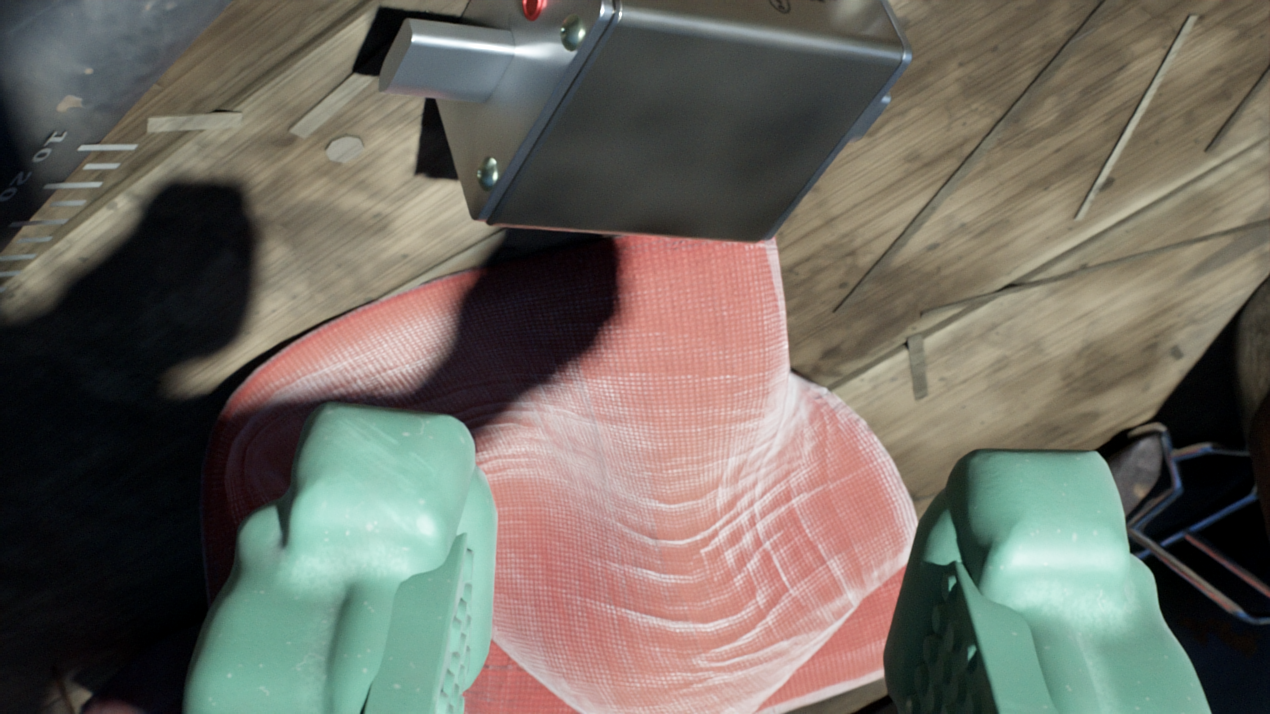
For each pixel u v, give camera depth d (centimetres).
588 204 24.8
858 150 30.9
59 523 33.7
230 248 28.0
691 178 24.9
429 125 26.9
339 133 26.5
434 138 27.2
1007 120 31.3
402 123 26.7
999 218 34.2
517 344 32.0
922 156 31.6
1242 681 50.8
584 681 35.8
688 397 32.1
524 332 31.7
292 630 14.4
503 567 36.4
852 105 24.6
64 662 38.9
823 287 34.5
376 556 14.8
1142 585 15.8
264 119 25.7
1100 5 29.1
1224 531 52.9
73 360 29.3
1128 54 30.7
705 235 26.3
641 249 30.9
